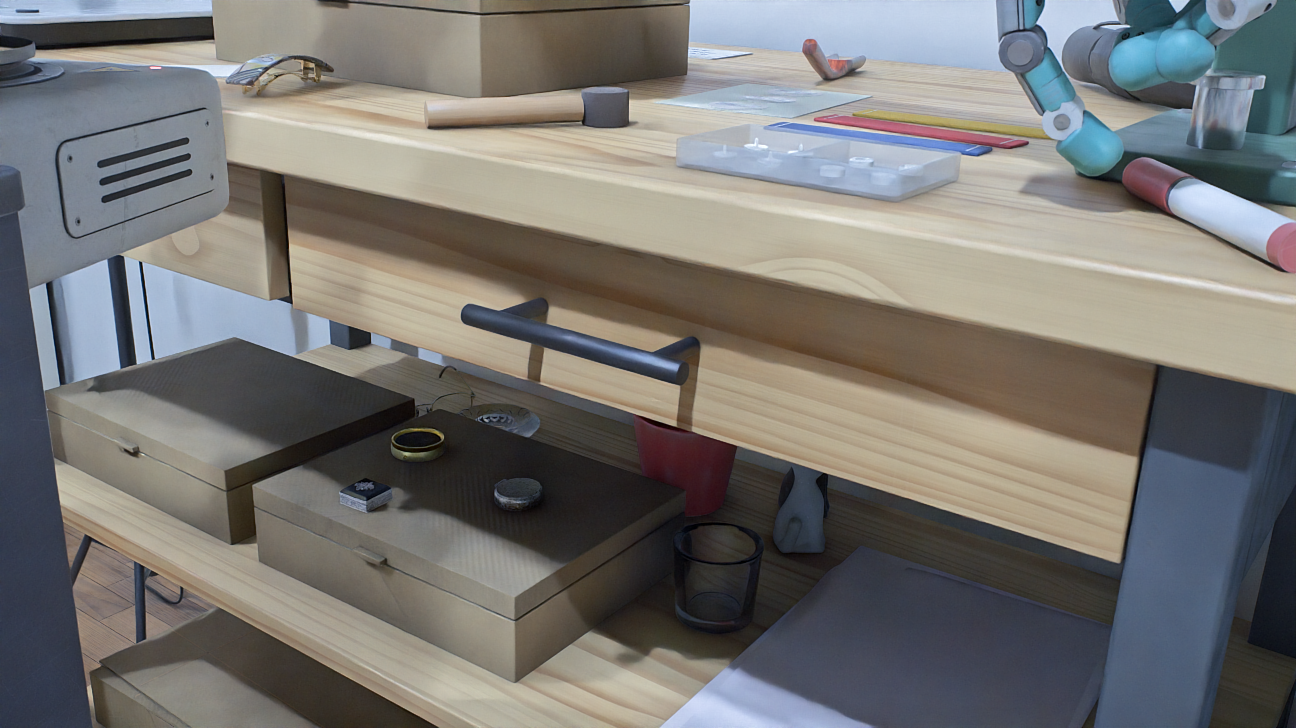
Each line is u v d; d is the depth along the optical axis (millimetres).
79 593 1898
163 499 1151
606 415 1482
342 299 768
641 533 1018
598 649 960
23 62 597
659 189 556
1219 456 467
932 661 937
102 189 550
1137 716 514
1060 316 459
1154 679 506
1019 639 970
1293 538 956
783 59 1106
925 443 547
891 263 496
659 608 1021
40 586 487
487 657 924
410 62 829
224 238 828
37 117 509
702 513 1180
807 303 565
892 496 1269
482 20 781
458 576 919
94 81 570
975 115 799
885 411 555
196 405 1214
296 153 704
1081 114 501
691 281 602
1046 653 952
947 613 1004
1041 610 1013
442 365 1638
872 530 1166
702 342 607
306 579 1038
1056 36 1053
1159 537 489
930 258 485
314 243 771
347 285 762
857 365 558
